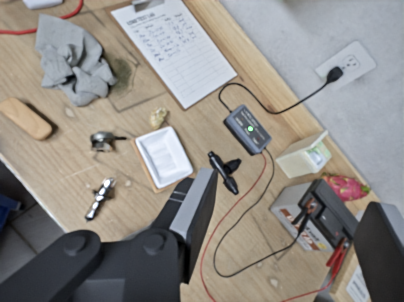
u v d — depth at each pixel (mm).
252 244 613
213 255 568
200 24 747
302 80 684
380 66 542
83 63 569
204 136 647
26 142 487
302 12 584
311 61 638
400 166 641
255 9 655
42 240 1192
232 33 719
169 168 557
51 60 495
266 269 609
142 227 526
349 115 654
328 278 1183
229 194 627
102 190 484
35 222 1202
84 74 524
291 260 643
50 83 522
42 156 491
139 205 535
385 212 83
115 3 656
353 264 721
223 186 627
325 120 709
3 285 55
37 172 480
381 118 604
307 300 629
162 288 56
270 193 677
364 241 90
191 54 700
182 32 709
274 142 734
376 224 84
